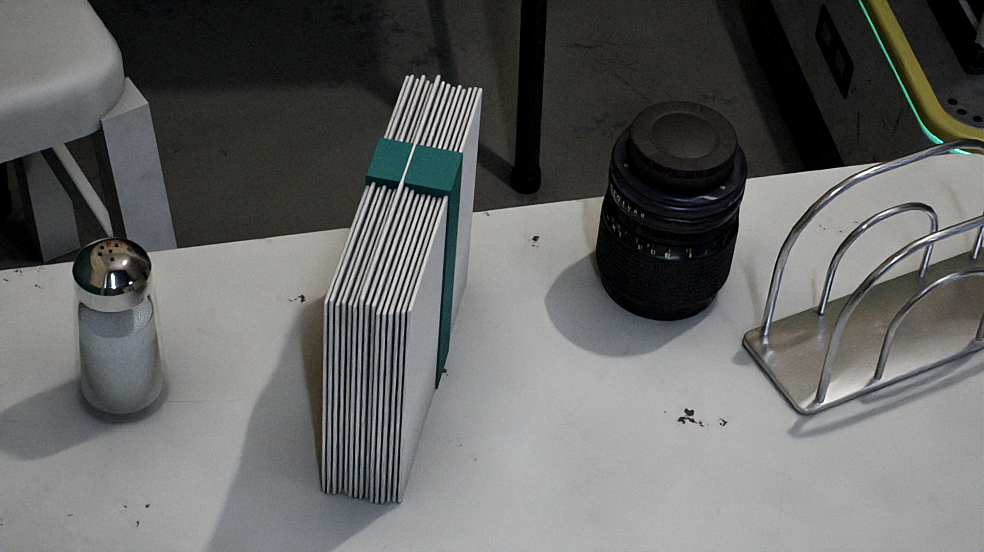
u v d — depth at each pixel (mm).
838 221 1049
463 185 913
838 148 2034
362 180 2107
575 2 2338
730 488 922
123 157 1556
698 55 2286
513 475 919
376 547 886
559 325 985
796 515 913
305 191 2090
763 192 1061
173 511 892
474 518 900
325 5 2304
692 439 940
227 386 944
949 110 1804
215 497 899
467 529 896
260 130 2151
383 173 869
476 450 927
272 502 899
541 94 2033
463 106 910
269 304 982
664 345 980
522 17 1968
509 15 2314
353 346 836
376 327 824
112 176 1566
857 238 1041
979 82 1834
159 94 2180
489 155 2147
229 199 2075
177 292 984
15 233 2021
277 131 2151
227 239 2035
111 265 872
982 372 982
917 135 1833
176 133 2139
